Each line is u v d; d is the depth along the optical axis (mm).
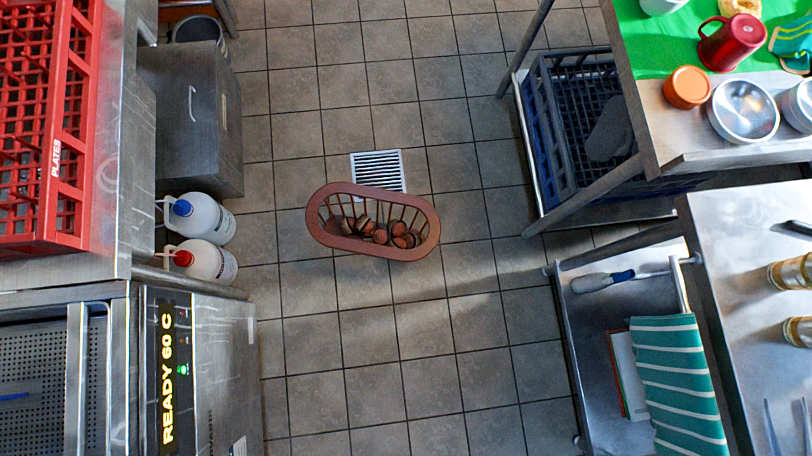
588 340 1381
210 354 963
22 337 782
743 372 709
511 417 1474
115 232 703
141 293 712
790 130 823
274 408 1437
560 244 1626
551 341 1541
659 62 839
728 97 825
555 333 1548
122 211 725
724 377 732
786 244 767
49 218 610
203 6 1684
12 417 750
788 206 785
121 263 706
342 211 1523
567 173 1310
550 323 1556
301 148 1654
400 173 1656
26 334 784
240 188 1553
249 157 1634
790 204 786
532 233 1524
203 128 1360
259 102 1688
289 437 1419
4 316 699
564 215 1266
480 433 1456
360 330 1512
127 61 790
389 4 1827
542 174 1493
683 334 743
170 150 1338
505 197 1656
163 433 713
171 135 1349
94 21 766
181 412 788
